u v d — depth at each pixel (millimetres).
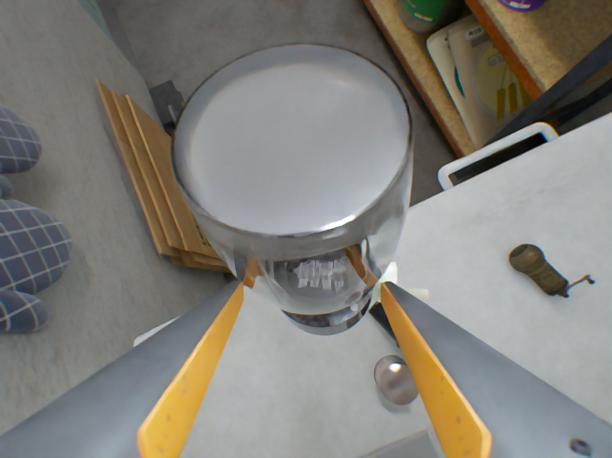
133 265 746
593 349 508
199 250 1029
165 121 1504
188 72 1631
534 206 555
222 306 119
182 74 1630
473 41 1174
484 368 77
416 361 96
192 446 509
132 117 1039
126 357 83
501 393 68
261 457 501
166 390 71
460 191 566
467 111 1318
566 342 512
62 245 484
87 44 1098
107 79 1132
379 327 529
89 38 1143
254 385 522
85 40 1097
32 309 389
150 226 850
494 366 78
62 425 60
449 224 556
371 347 524
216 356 105
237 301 135
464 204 561
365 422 504
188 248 940
